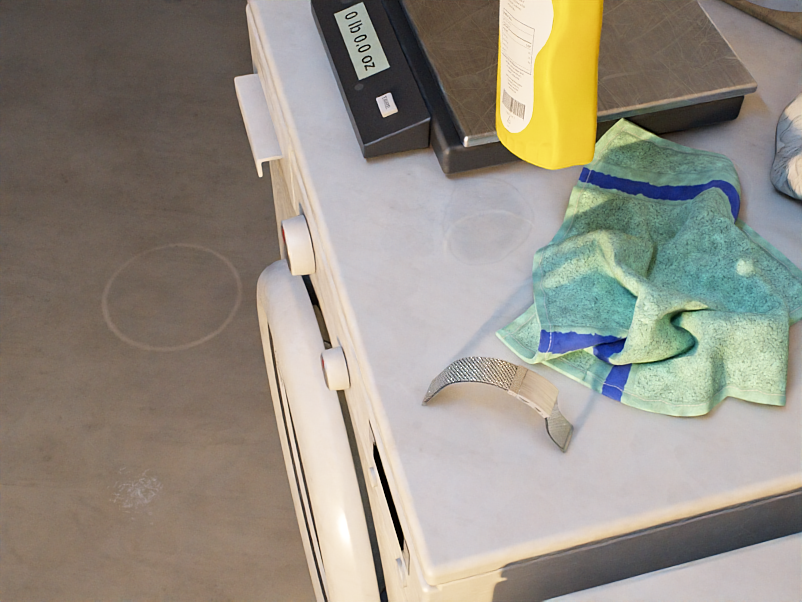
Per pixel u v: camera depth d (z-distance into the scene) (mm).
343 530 1029
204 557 1796
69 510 1848
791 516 827
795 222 935
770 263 900
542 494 770
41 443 1929
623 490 773
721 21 1108
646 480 778
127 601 1748
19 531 1823
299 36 1088
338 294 896
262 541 1815
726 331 800
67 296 2137
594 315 838
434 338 855
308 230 991
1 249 2212
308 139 996
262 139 1116
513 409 815
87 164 2367
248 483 1883
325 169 972
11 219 2264
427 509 762
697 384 798
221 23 2676
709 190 906
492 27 1011
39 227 2251
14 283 2157
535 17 711
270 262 2196
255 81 1172
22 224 2256
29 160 2373
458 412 813
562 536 751
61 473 1892
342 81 1009
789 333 861
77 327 2090
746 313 808
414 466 784
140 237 2235
